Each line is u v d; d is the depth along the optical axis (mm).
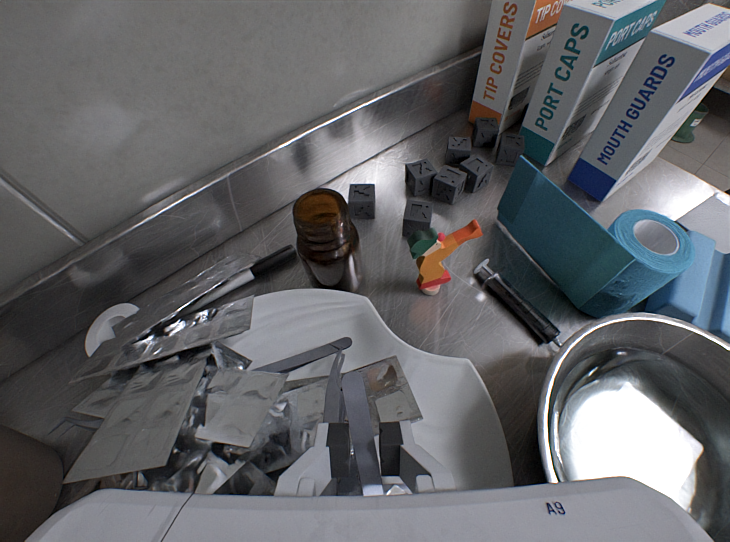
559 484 96
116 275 258
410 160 362
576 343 176
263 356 240
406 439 130
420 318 257
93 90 181
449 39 338
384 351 223
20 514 165
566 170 339
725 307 205
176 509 88
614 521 81
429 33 316
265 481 149
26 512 169
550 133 316
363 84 311
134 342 214
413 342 247
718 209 294
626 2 237
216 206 281
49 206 205
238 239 316
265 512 89
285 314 248
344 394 139
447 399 206
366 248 299
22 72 155
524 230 272
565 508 87
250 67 234
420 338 248
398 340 219
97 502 89
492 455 180
